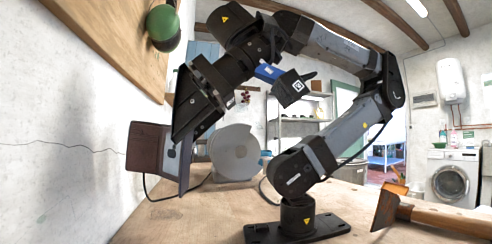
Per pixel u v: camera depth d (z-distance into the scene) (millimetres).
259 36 250
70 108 129
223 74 233
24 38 63
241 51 238
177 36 372
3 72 52
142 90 382
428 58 1964
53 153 103
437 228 197
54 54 96
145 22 301
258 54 249
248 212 356
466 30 1292
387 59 290
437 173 1448
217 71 209
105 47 170
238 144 525
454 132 1542
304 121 2443
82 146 152
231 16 238
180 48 997
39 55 79
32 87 77
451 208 243
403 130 4307
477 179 1064
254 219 322
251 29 256
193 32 1772
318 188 521
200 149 1101
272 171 249
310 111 2792
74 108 136
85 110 159
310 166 250
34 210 72
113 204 216
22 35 61
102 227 170
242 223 303
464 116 1536
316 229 251
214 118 287
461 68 1423
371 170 4268
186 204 374
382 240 209
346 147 270
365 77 330
